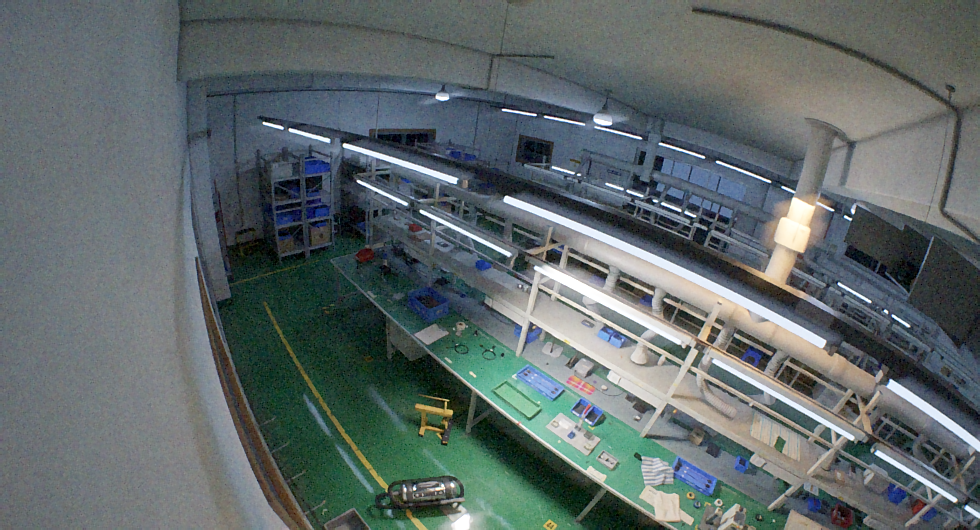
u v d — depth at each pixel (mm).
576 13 1077
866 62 391
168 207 644
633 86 2627
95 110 134
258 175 5628
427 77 2149
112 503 64
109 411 104
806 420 3445
